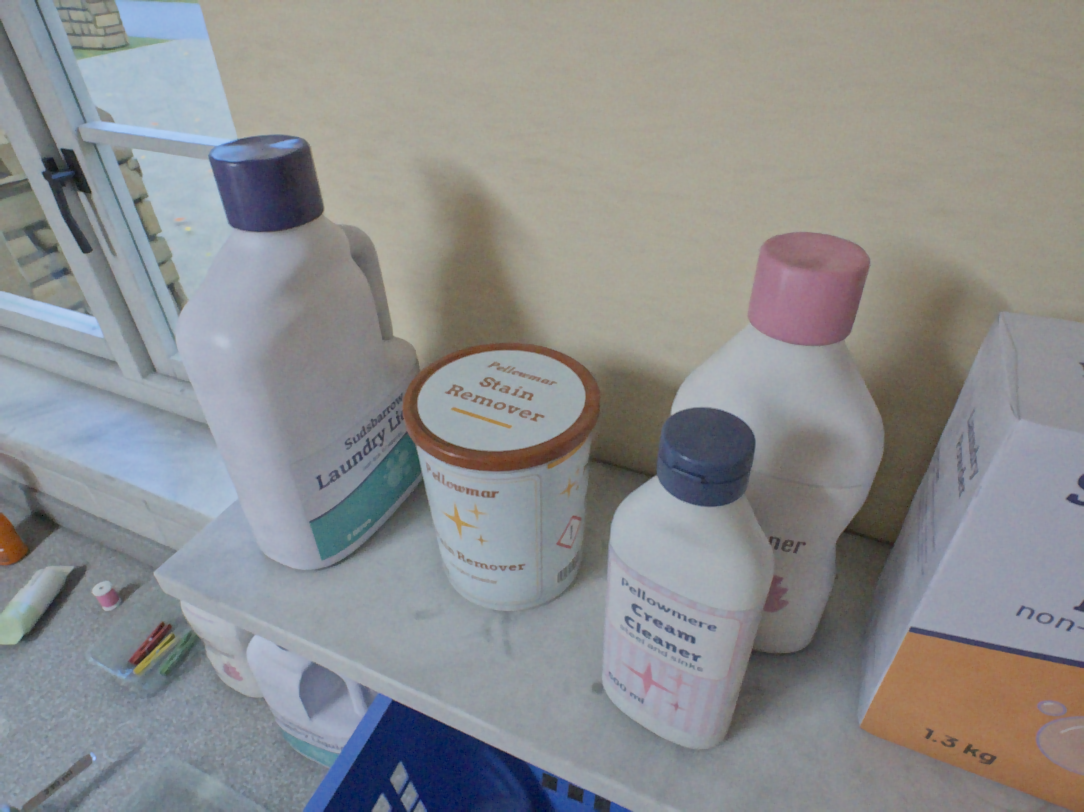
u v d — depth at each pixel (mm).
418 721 741
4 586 1152
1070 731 330
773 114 383
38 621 1095
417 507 551
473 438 388
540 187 471
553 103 433
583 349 534
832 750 389
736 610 307
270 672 792
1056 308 378
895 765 382
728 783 376
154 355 1113
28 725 956
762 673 428
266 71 513
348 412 455
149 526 1109
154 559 1152
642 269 473
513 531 414
